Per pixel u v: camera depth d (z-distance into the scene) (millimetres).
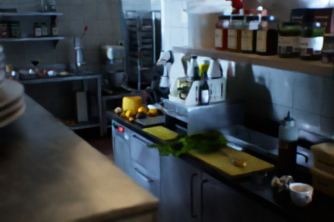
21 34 5831
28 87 6009
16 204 265
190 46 2603
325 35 1963
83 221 245
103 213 250
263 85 2712
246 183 1994
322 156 1853
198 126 2724
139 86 9363
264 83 2702
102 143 5757
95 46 6319
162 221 2871
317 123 2371
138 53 9209
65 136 400
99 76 5694
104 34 6348
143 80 10011
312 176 1921
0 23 5524
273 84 2632
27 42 5894
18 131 420
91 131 6331
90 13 6198
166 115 2961
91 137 6035
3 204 265
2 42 5759
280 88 2584
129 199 266
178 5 3493
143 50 9342
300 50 1870
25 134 409
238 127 2772
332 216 1687
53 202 265
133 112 3180
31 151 360
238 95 2946
